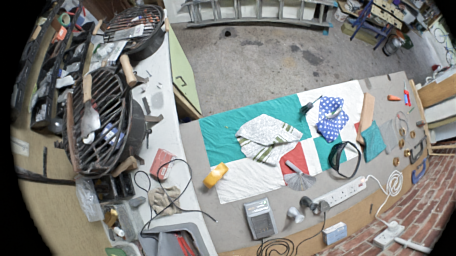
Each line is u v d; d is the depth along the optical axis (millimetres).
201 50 1860
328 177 661
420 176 619
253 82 1770
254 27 1938
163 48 776
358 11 1752
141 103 712
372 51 1923
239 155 683
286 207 637
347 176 660
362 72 1830
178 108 1229
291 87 1762
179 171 651
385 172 657
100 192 471
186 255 548
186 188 631
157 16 653
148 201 620
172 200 602
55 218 277
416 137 694
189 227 530
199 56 1841
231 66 1811
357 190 615
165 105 709
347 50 1898
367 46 1939
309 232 609
